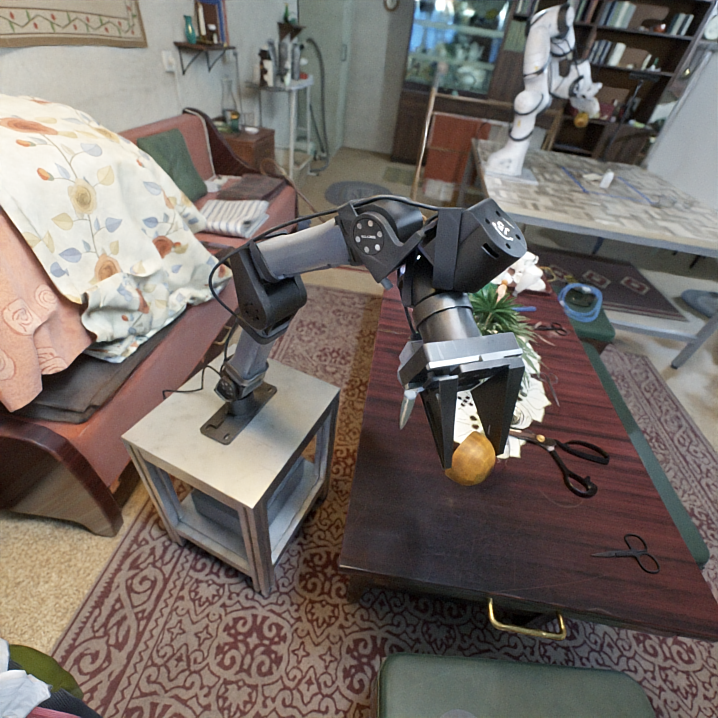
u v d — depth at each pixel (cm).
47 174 69.6
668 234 165.1
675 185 243.1
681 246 167.9
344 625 100.2
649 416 176.2
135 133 168.0
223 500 73.4
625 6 376.3
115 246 86.6
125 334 93.2
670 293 282.8
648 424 172.1
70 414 87.9
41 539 107.9
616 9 378.6
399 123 444.5
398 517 63.7
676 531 67.8
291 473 105.0
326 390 93.5
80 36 145.9
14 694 39.3
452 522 64.1
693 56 413.3
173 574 104.4
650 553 64.1
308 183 374.3
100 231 81.7
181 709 85.0
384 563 57.8
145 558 106.6
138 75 179.8
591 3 381.3
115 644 92.0
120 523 109.3
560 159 266.1
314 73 408.9
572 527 65.9
